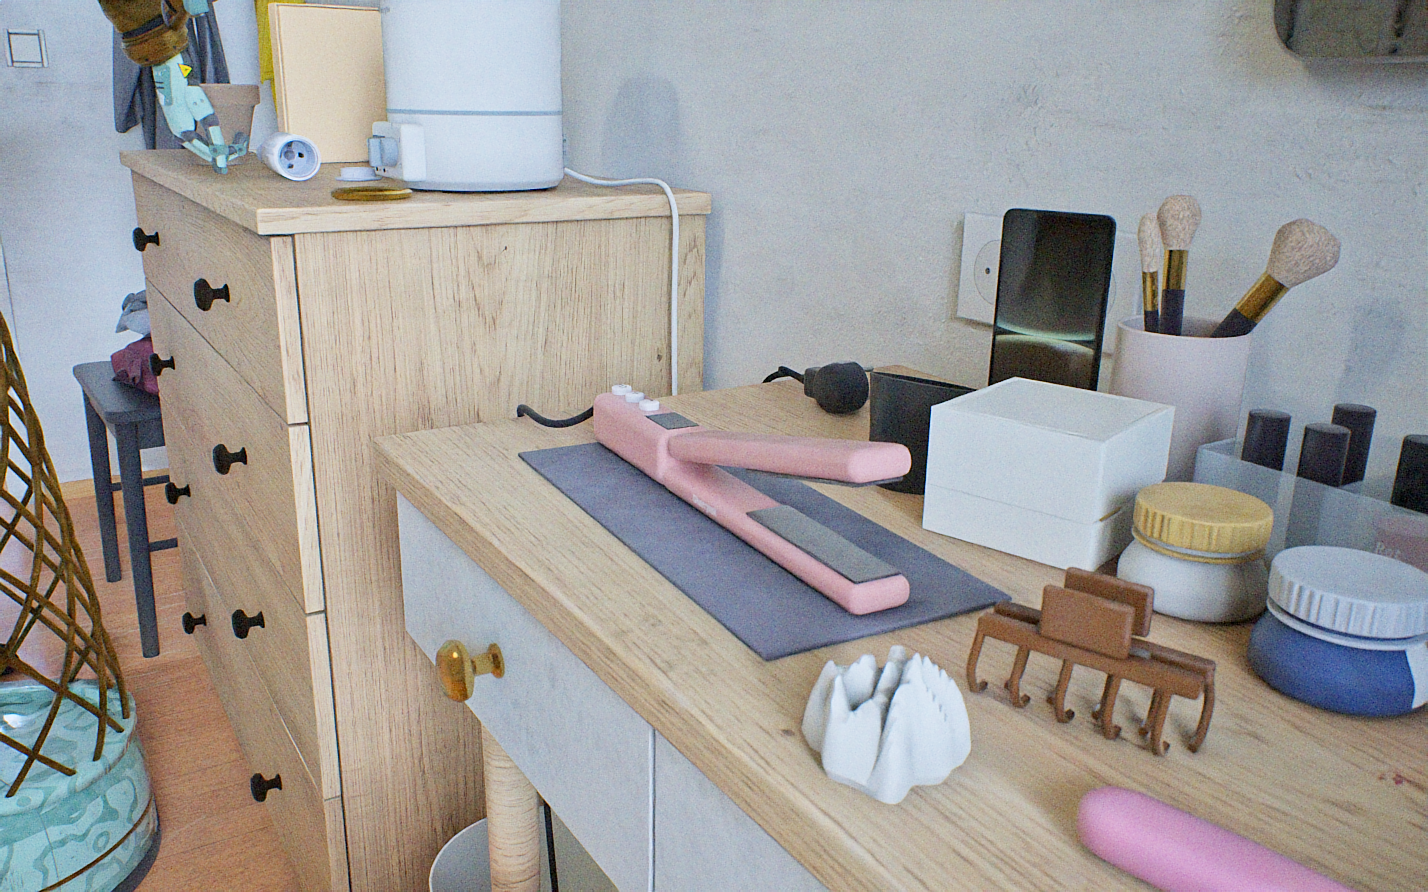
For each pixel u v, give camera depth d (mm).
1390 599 416
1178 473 642
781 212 1120
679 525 596
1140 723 420
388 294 1047
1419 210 625
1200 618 498
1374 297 652
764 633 478
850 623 489
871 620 492
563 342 1153
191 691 1922
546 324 1138
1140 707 431
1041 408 580
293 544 1088
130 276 2758
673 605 510
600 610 504
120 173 2691
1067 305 673
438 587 705
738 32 1138
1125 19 764
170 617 2187
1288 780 386
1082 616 398
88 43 2592
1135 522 521
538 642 574
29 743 1436
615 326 1180
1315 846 352
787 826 378
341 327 1032
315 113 1510
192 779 1678
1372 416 584
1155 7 744
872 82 983
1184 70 732
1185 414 632
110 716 1504
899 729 365
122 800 1411
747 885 427
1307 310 686
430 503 660
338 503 1073
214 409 1389
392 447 727
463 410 1115
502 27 1080
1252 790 380
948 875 336
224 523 1454
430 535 703
